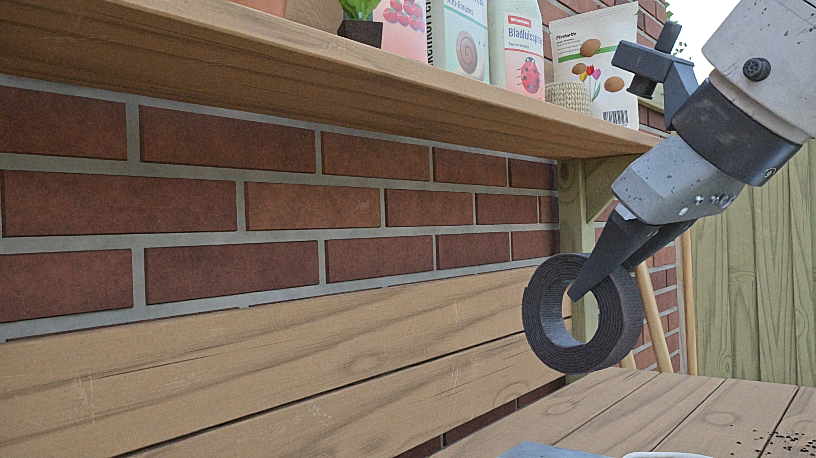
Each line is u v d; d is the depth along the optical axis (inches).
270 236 26.35
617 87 39.58
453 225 37.11
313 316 25.77
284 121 27.15
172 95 21.03
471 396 34.92
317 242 28.26
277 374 24.20
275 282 26.29
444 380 32.93
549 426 33.53
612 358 16.21
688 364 66.14
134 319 21.58
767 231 111.28
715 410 35.20
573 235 45.77
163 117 22.45
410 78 20.36
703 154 13.48
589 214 45.83
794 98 11.94
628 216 13.71
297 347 25.04
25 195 18.84
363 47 18.60
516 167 43.08
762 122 12.75
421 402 31.31
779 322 110.43
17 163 18.86
